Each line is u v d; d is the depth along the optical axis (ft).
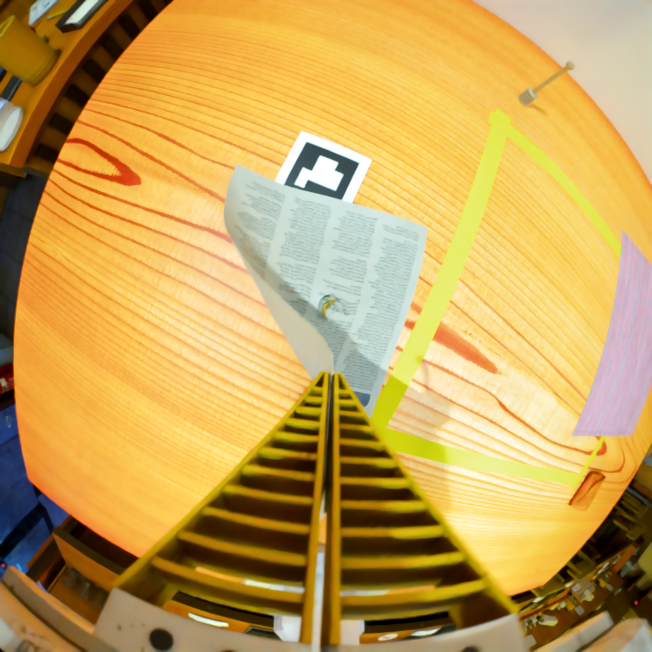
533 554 1.326
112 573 1.637
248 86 0.713
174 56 0.642
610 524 4.288
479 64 0.739
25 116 0.479
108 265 0.774
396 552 0.170
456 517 1.086
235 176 0.686
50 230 0.712
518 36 0.698
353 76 0.734
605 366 1.039
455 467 1.018
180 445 0.902
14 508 2.609
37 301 0.751
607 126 0.813
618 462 1.271
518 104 0.782
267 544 0.168
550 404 1.024
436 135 0.795
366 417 0.314
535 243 0.888
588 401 1.061
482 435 1.003
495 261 0.886
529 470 1.087
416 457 0.987
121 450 0.888
